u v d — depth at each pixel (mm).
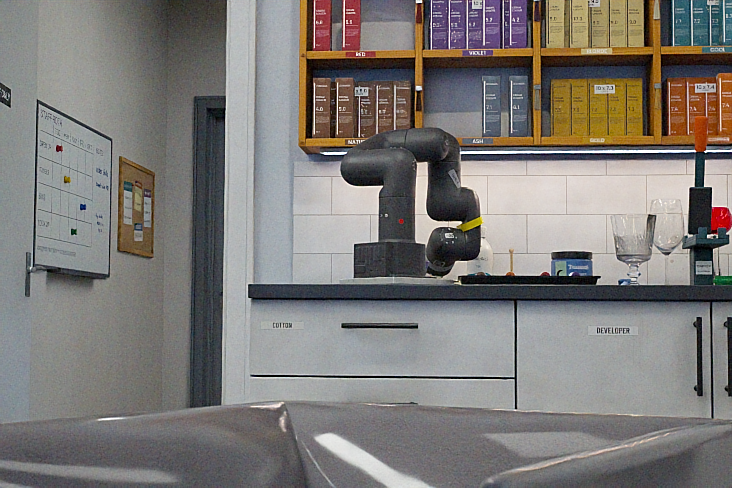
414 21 3153
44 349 4910
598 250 3073
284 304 2516
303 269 3133
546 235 3086
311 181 3147
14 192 3965
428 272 2946
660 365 2443
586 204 3083
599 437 1463
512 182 3103
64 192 5099
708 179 3061
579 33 3001
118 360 5936
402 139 2785
